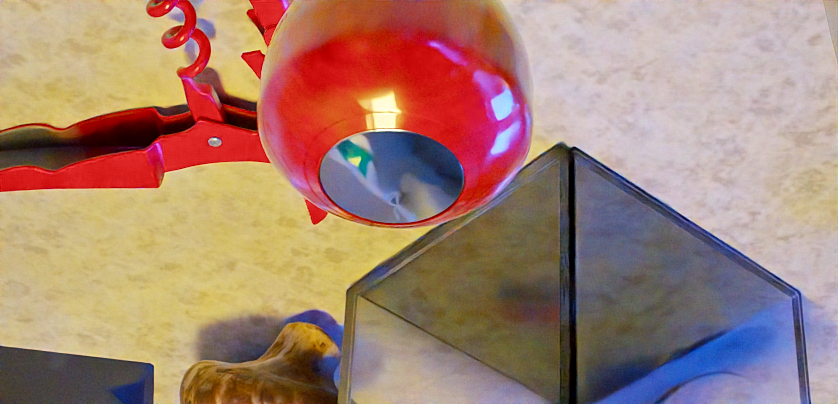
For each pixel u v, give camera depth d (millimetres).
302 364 481
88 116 434
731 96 420
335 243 466
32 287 485
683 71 415
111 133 436
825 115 423
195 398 473
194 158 428
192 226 463
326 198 300
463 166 292
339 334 494
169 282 481
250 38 413
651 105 423
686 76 416
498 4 298
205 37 405
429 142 288
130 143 438
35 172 429
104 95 428
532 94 299
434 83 285
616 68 415
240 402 466
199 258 472
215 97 417
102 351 505
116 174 429
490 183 299
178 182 450
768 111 423
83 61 420
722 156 435
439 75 285
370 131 287
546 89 421
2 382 105
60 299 488
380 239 464
